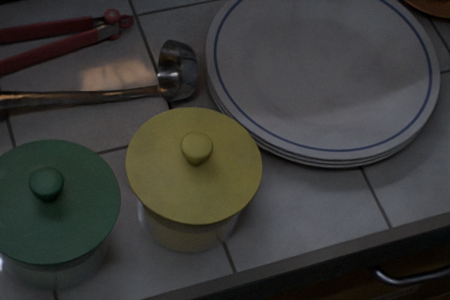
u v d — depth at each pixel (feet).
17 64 2.758
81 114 2.741
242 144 2.429
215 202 2.320
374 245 2.602
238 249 2.545
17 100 2.645
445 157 2.795
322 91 2.813
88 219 2.252
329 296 3.182
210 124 2.452
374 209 2.665
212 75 2.736
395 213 2.665
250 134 2.658
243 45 2.855
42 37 2.889
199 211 2.302
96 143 2.690
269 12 2.942
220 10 2.883
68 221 2.237
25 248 2.195
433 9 3.078
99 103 2.771
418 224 2.656
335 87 2.828
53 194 2.191
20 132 2.683
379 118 2.750
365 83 2.849
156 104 2.791
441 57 3.019
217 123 2.458
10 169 2.310
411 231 2.641
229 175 2.362
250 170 2.386
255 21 2.912
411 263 3.194
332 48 2.915
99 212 2.269
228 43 2.834
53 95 2.694
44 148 2.357
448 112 2.894
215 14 3.018
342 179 2.711
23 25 2.802
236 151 2.410
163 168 2.350
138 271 2.476
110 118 2.744
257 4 2.938
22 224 2.221
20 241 2.203
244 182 2.363
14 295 2.400
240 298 2.577
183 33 2.958
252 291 2.564
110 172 2.340
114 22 2.839
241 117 2.662
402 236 2.628
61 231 2.223
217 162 2.374
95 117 2.741
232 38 2.849
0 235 2.207
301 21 2.965
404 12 2.966
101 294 2.428
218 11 2.880
